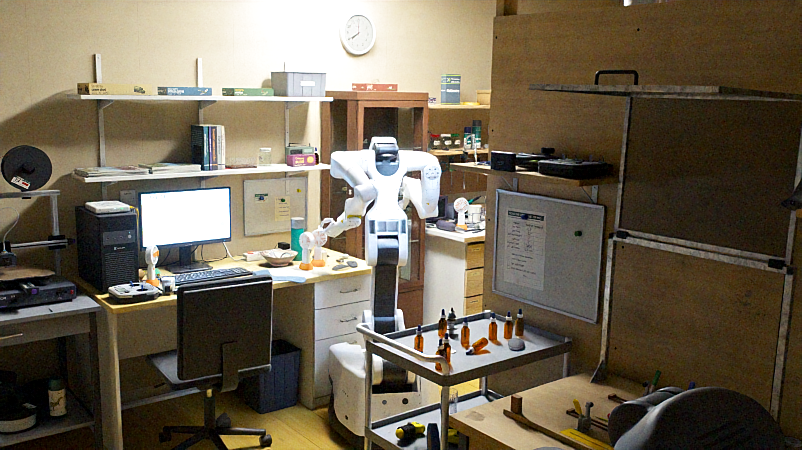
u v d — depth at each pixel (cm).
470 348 267.8
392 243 380.3
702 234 237.5
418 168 384.1
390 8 486.8
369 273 418.5
